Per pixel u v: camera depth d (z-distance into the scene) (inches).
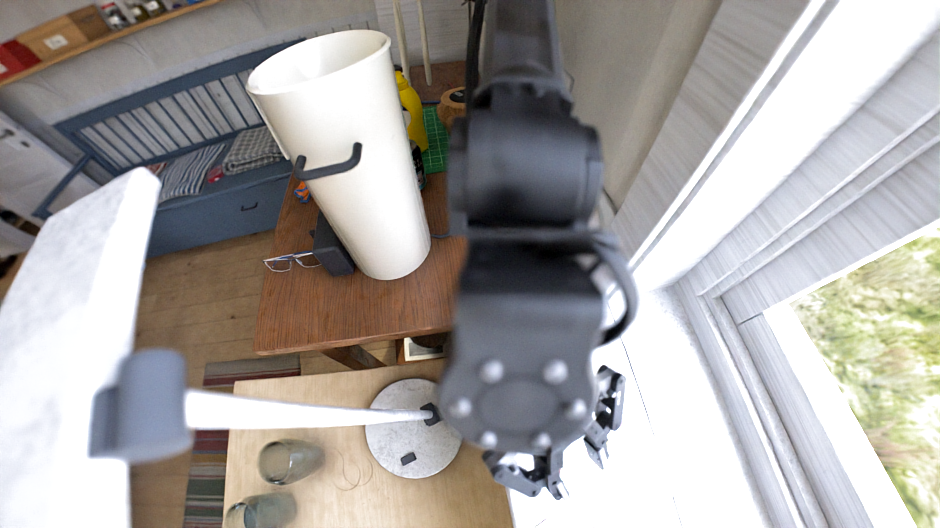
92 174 56.27
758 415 10.21
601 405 9.37
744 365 11.09
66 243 3.78
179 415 2.73
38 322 2.88
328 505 15.59
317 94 8.24
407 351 39.82
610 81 10.98
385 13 32.58
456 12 34.16
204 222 54.55
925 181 4.73
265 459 16.91
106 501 2.09
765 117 5.44
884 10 3.20
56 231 4.00
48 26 27.11
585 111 13.72
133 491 34.92
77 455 2.07
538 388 3.64
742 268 10.91
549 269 4.10
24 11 27.73
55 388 2.37
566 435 3.92
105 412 2.41
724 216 9.47
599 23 10.41
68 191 51.13
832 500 7.23
